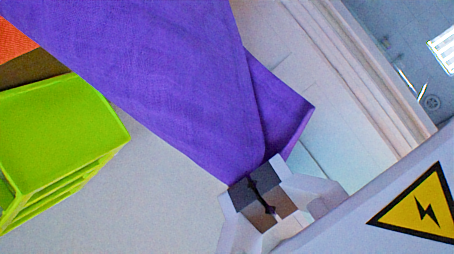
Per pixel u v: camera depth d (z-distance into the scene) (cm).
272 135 17.8
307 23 177.7
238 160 16.2
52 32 14.4
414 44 481.1
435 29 457.5
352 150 189.2
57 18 14.1
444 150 10.0
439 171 9.6
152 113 15.1
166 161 88.3
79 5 14.1
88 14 14.2
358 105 176.3
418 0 454.9
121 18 14.5
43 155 45.7
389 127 174.2
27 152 44.3
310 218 226.0
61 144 48.4
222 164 15.8
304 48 179.4
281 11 177.9
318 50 178.5
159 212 81.2
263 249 92.3
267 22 186.5
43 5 14.0
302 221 104.3
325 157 200.9
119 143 54.9
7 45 36.7
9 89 46.5
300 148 206.4
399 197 9.8
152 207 80.8
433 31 460.0
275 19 181.6
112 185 77.9
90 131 53.1
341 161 195.9
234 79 17.5
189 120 15.2
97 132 53.9
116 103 15.5
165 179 85.9
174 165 89.1
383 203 10.0
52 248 65.3
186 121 15.2
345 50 172.5
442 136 10.4
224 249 13.1
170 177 86.9
